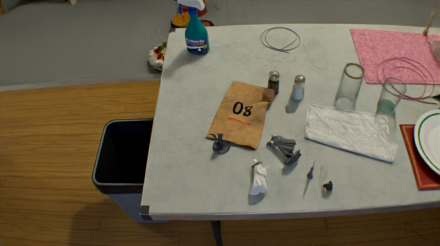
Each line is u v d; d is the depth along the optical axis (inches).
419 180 32.45
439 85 40.43
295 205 32.35
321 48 45.70
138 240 60.63
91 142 74.96
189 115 40.00
